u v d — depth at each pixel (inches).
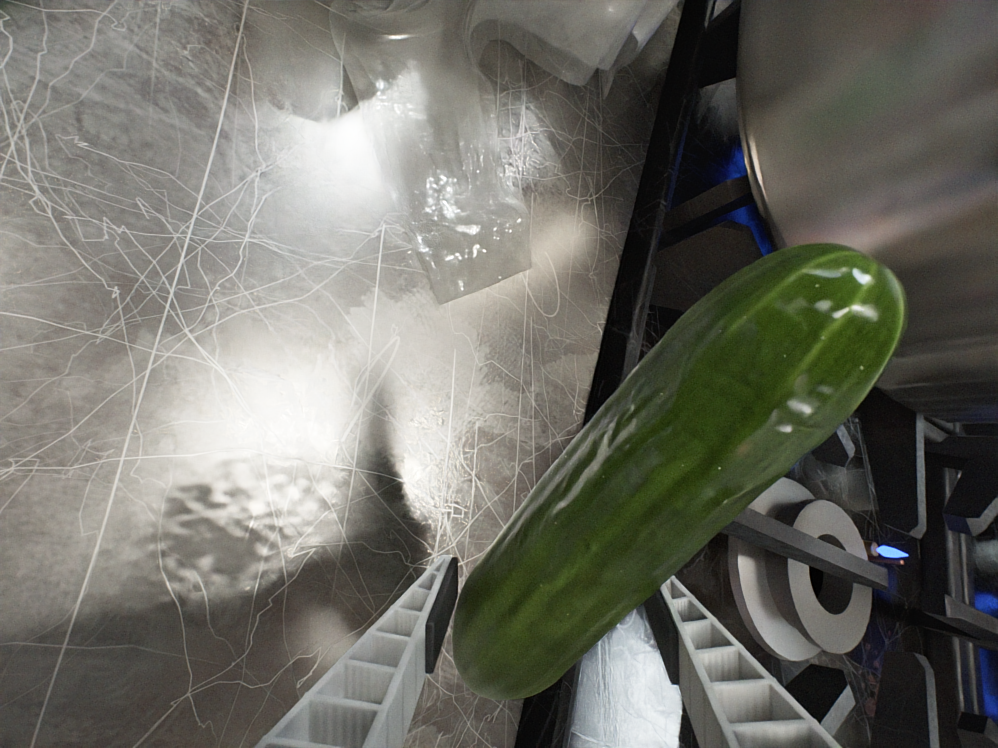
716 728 3.74
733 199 11.56
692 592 12.69
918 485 12.83
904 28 8.37
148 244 7.02
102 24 7.22
